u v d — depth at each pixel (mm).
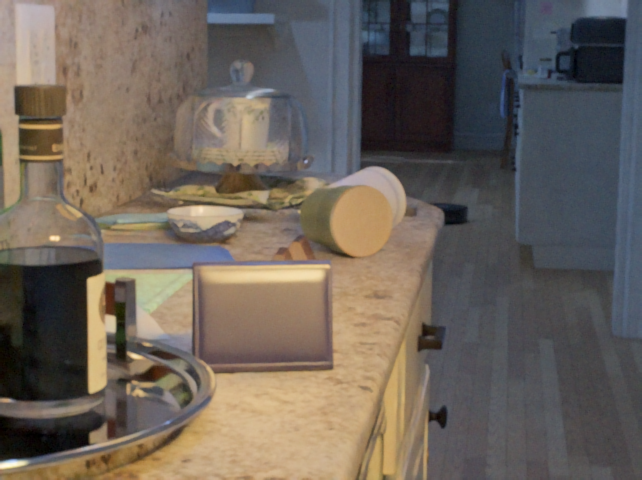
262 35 5350
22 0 1578
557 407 4345
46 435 874
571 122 6741
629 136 5242
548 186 6803
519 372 4779
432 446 3922
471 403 4376
